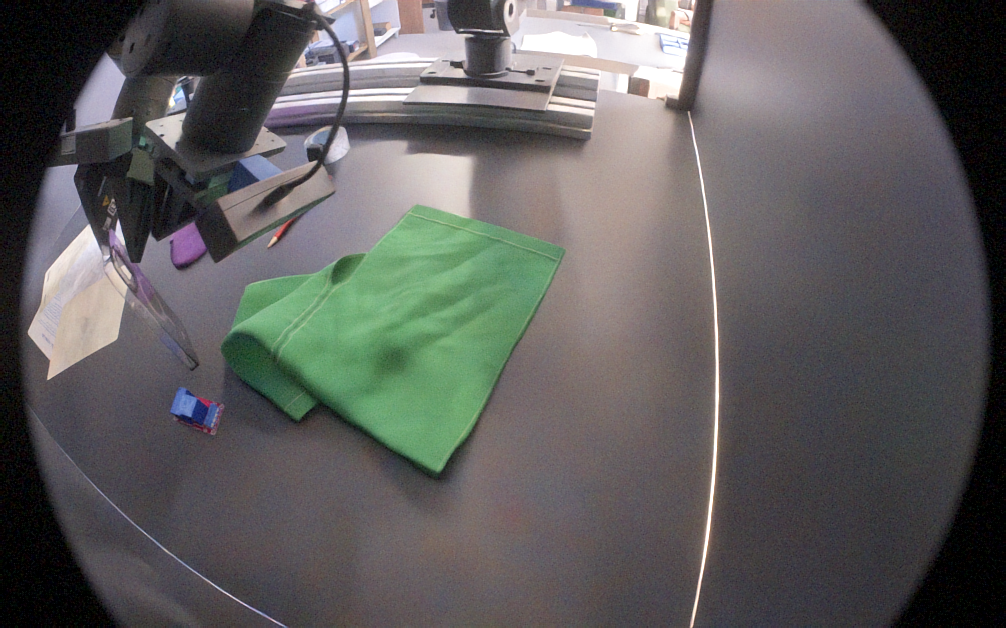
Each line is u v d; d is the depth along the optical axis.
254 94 0.207
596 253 0.435
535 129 0.548
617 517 0.301
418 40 2.896
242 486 0.311
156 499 0.295
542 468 0.323
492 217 0.465
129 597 0.122
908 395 0.108
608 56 0.947
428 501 0.311
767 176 0.286
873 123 0.133
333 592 0.269
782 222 0.256
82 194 0.225
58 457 0.260
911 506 0.089
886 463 0.113
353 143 0.560
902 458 0.104
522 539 0.295
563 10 1.629
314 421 0.345
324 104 0.565
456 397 0.346
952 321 0.085
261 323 0.347
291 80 0.655
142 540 0.246
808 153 0.212
